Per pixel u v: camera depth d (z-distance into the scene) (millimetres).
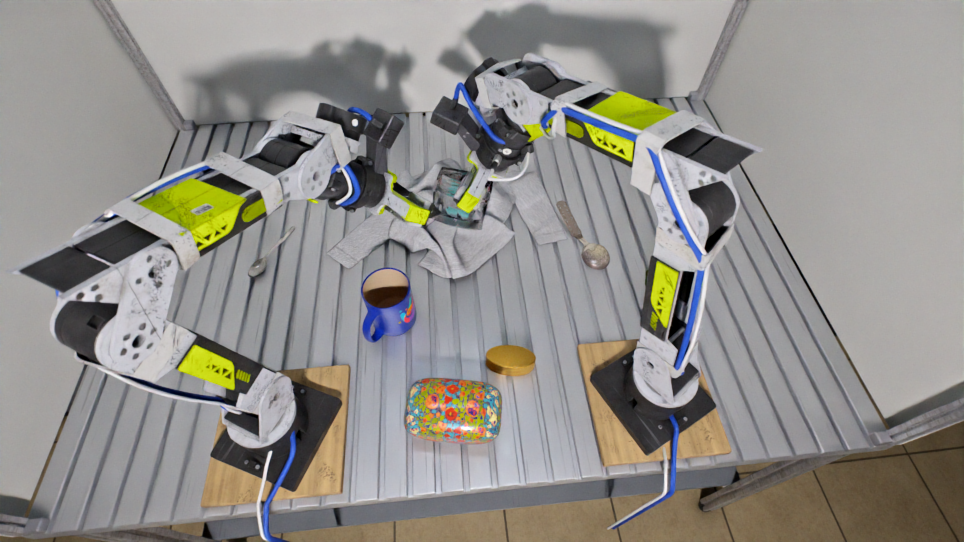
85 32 900
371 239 993
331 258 969
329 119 604
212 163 506
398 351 855
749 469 1438
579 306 909
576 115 516
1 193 707
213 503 702
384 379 838
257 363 594
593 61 1160
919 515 1371
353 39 1059
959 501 1392
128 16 976
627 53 1151
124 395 813
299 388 777
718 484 1204
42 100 792
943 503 1389
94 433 772
